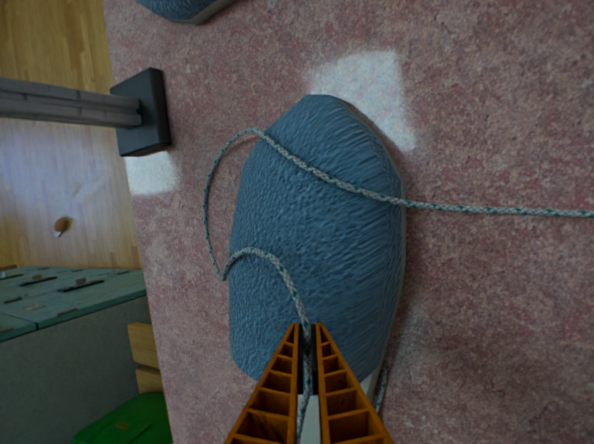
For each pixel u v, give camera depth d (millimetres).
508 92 158
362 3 187
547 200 156
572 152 148
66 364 870
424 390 199
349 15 192
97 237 1805
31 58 1947
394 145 189
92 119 253
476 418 186
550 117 151
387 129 190
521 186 160
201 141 266
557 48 146
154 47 281
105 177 1687
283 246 172
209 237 270
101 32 1551
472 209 163
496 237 169
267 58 225
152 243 317
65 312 875
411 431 207
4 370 761
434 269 187
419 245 190
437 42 171
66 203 1939
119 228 1681
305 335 142
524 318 167
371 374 200
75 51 1687
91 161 1737
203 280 287
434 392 196
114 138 1602
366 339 174
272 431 96
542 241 159
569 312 157
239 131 245
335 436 95
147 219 316
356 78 195
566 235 154
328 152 171
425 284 191
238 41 235
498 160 164
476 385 183
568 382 160
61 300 1018
